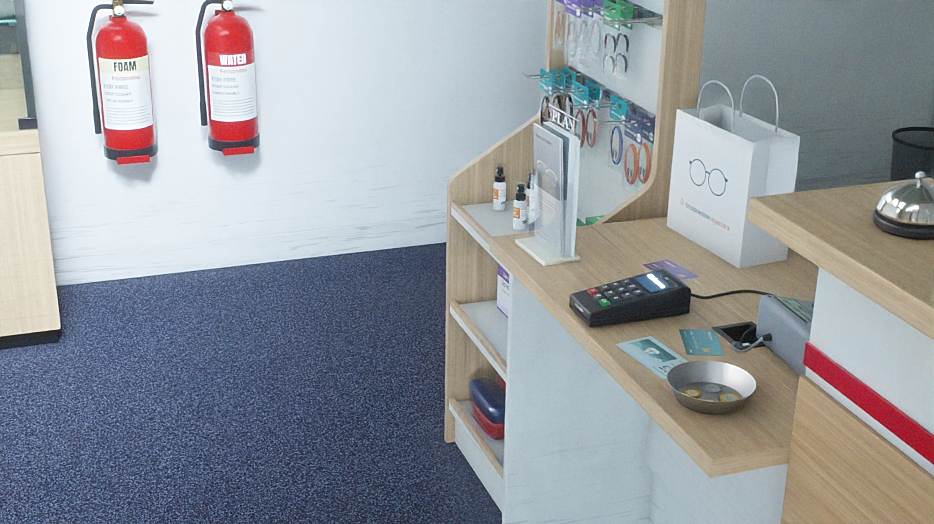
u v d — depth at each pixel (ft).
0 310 11.165
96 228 12.735
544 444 8.134
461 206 9.203
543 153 7.118
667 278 6.564
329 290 12.793
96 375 11.037
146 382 10.933
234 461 9.776
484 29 13.330
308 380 11.014
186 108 12.596
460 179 9.279
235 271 13.204
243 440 10.067
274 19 12.564
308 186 13.317
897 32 15.060
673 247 7.402
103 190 12.619
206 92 12.267
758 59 14.563
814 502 5.223
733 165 7.033
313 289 12.810
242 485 9.467
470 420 9.686
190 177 12.863
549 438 8.130
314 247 13.555
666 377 5.895
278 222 13.352
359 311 12.341
